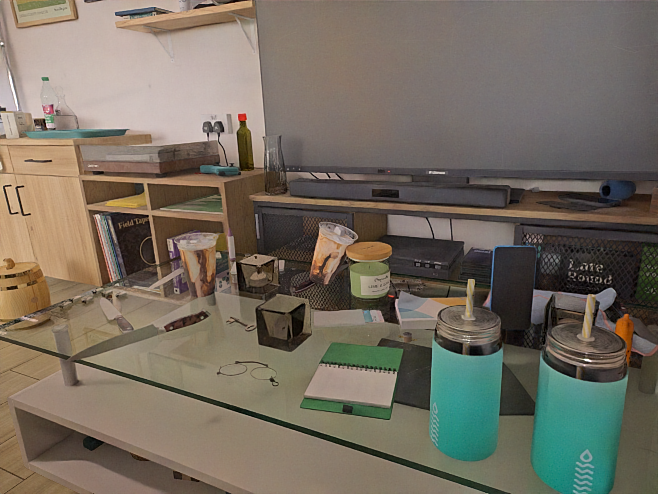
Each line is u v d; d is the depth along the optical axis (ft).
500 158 4.422
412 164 4.823
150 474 3.137
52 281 8.197
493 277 2.740
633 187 4.294
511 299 2.759
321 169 5.319
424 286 3.540
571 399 1.519
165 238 5.986
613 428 1.528
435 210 4.401
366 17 4.628
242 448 2.585
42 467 3.254
